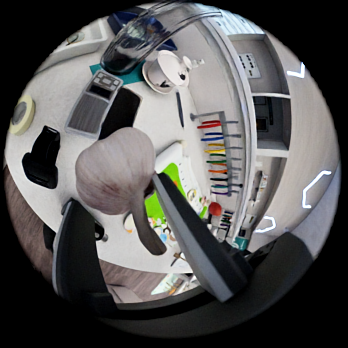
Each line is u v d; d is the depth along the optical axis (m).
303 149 0.817
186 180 0.306
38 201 0.054
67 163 0.097
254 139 0.280
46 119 0.055
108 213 0.051
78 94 0.086
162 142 0.239
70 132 0.086
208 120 0.359
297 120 0.686
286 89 0.565
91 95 0.094
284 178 1.431
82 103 0.086
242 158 0.372
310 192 0.894
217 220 0.527
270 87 0.871
